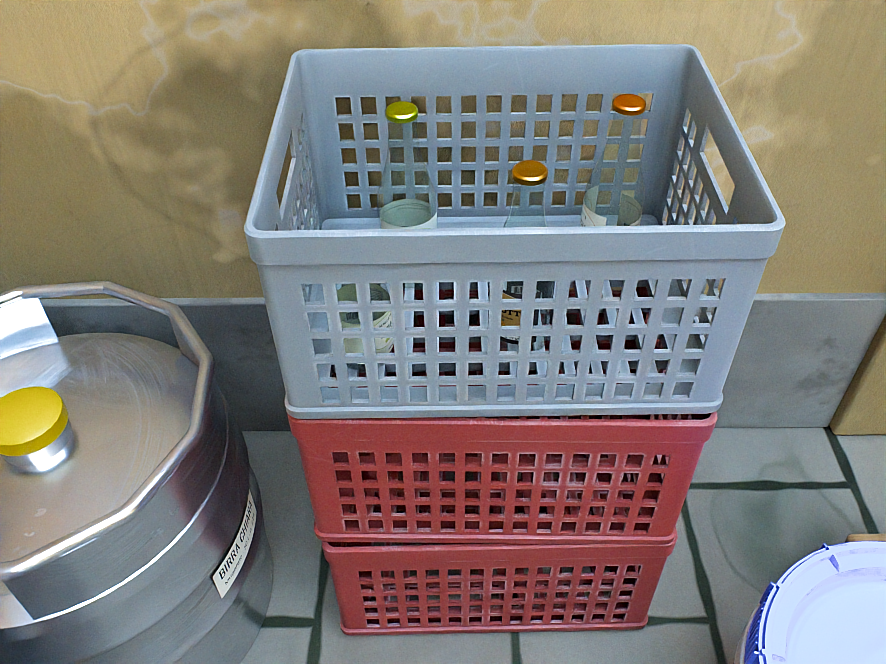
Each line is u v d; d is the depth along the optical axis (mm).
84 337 993
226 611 925
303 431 753
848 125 917
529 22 833
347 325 726
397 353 677
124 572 765
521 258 602
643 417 1006
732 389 1219
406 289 853
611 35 843
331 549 895
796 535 1149
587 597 992
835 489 1203
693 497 1196
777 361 1176
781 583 805
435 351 676
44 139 929
